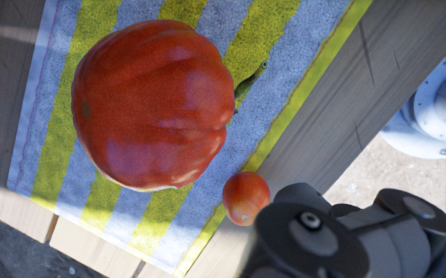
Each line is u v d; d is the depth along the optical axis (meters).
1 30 0.204
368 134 0.194
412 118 0.905
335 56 0.178
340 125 0.194
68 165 0.236
